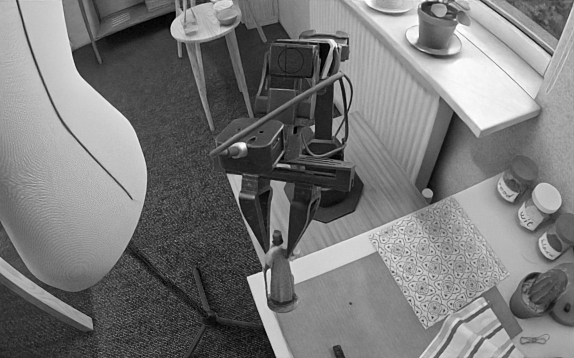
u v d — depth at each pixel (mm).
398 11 897
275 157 285
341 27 1358
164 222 1568
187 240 1517
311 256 700
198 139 1894
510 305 618
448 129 1086
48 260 382
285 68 348
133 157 545
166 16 2846
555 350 556
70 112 396
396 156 1291
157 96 2130
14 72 259
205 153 1832
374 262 688
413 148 1138
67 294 1289
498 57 805
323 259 696
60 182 380
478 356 520
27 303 1211
